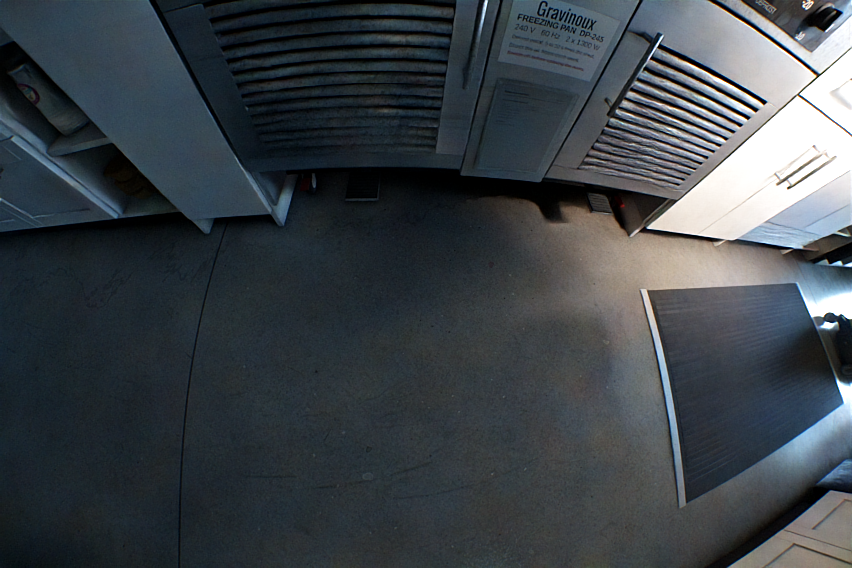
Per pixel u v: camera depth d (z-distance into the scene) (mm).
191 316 630
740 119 369
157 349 579
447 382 638
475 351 674
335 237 768
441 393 627
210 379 573
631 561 457
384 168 741
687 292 809
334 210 806
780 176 489
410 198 846
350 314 684
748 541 450
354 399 602
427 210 832
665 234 915
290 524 463
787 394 665
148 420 500
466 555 470
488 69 367
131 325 591
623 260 834
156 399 526
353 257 748
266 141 477
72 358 515
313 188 798
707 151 466
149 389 532
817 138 355
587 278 789
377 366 639
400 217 814
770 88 294
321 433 562
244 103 377
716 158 478
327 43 312
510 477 554
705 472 552
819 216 636
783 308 846
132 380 532
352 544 462
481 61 355
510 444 587
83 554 322
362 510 499
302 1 251
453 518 507
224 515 445
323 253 745
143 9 203
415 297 718
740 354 725
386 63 356
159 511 415
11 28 152
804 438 593
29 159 336
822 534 312
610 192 869
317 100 404
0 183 366
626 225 887
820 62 225
